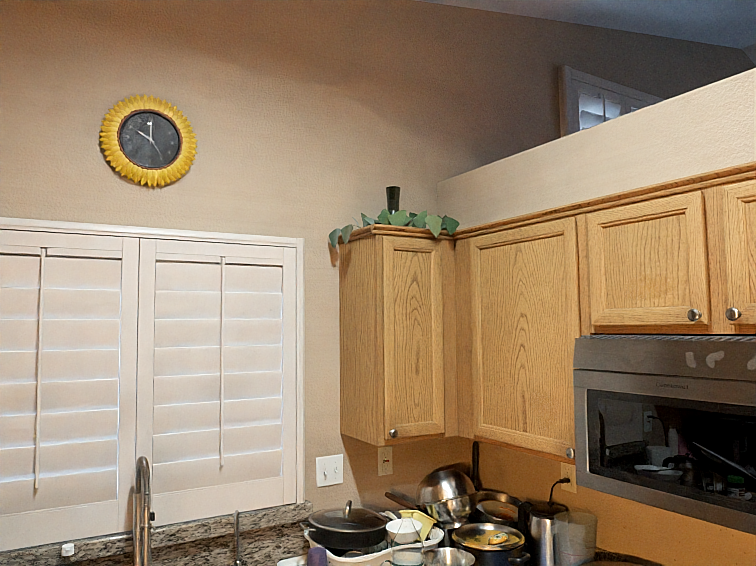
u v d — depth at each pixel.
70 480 1.750
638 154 1.699
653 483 1.373
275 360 2.124
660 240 1.466
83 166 1.862
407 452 2.418
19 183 1.764
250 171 2.153
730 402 1.222
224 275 2.027
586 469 1.544
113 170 1.908
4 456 1.667
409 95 2.554
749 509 1.180
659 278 1.466
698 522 1.667
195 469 1.946
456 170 2.661
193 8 2.083
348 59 2.406
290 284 2.165
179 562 1.904
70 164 1.842
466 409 2.138
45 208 1.797
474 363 2.074
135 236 1.895
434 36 2.652
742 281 1.278
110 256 1.853
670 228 1.443
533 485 2.241
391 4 2.540
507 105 2.859
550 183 1.998
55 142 1.824
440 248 2.174
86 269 1.818
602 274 1.612
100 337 1.829
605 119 3.142
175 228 1.999
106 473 1.802
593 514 1.991
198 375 1.971
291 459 2.117
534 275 1.846
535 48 2.994
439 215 2.558
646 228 1.502
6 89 1.762
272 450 2.087
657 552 1.776
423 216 2.205
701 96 1.534
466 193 2.398
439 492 2.056
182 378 1.944
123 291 1.865
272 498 2.071
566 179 1.936
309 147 2.285
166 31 2.028
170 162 1.973
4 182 1.744
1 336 1.689
